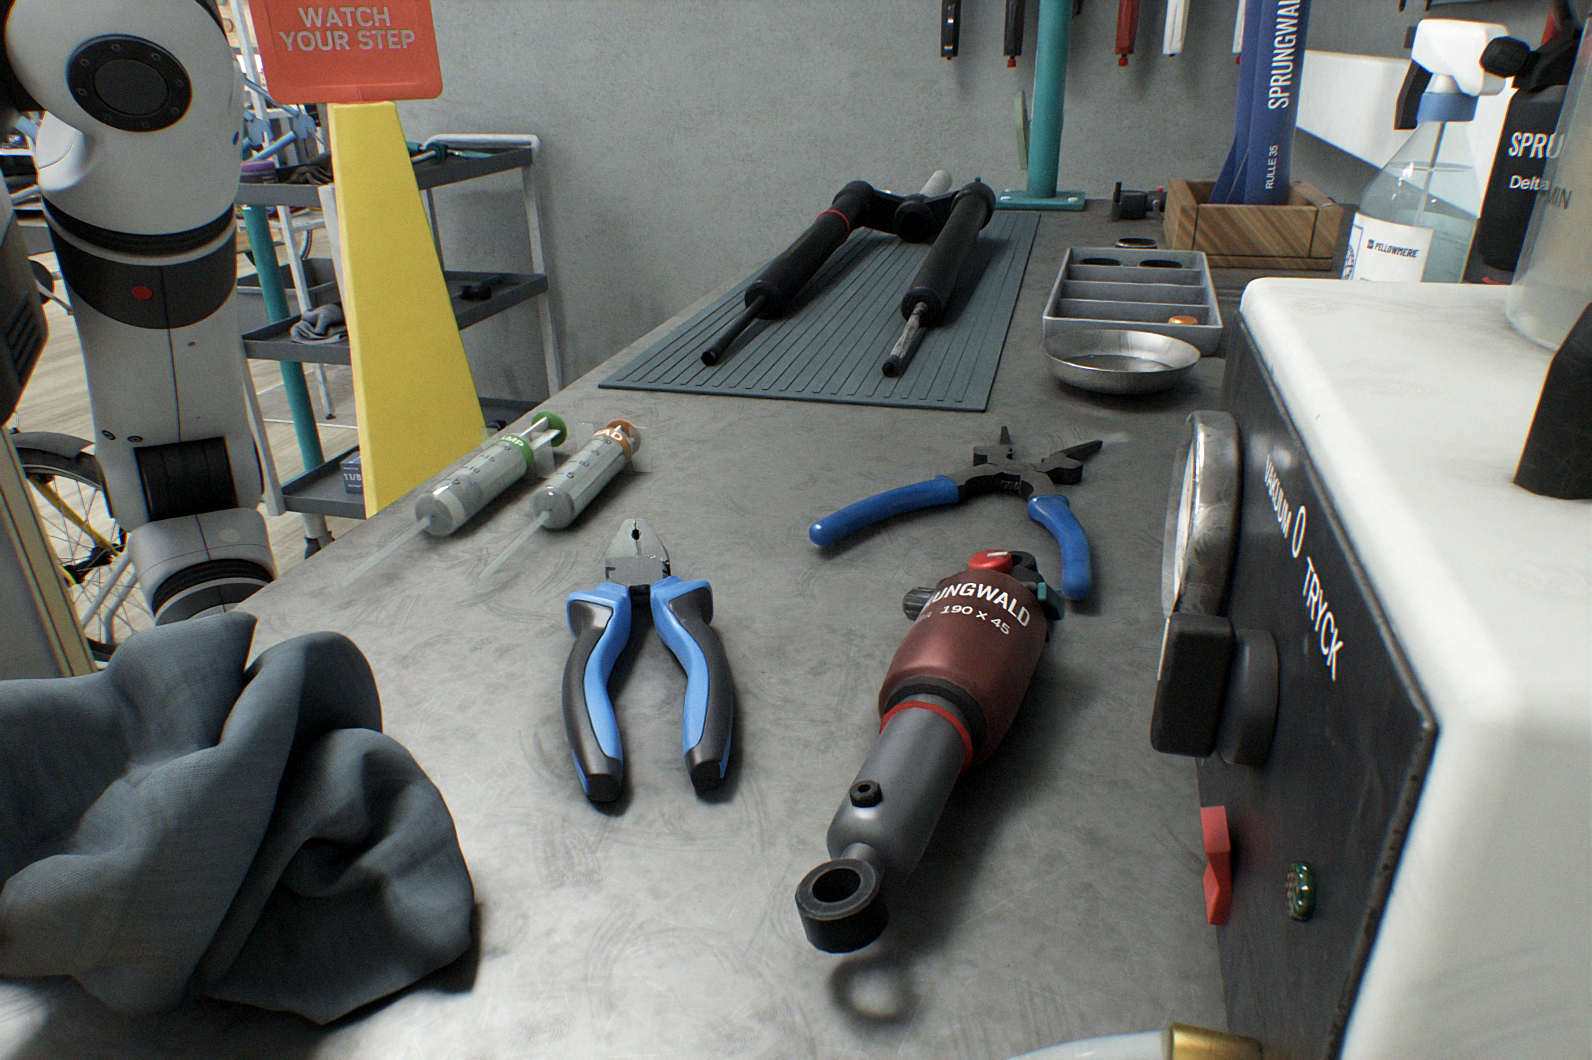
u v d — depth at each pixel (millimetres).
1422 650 139
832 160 2469
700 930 282
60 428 3400
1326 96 1494
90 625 2227
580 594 406
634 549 451
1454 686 128
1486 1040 139
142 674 255
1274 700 210
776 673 395
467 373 1740
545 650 413
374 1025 256
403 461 1736
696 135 2529
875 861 268
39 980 271
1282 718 206
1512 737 120
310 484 2398
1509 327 262
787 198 2536
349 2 1537
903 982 265
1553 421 164
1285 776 199
